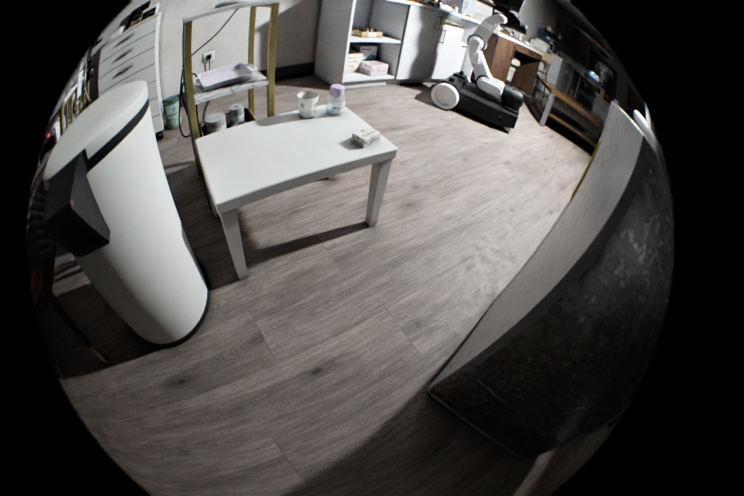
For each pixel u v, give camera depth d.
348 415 0.717
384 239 1.126
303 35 1.819
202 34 1.366
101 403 0.508
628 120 0.196
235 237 0.800
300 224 1.126
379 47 2.020
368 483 0.577
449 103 1.935
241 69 0.944
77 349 0.596
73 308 0.699
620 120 0.255
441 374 0.758
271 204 1.175
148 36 0.849
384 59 2.045
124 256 0.463
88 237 0.349
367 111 1.774
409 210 1.240
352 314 0.922
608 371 0.271
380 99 1.927
